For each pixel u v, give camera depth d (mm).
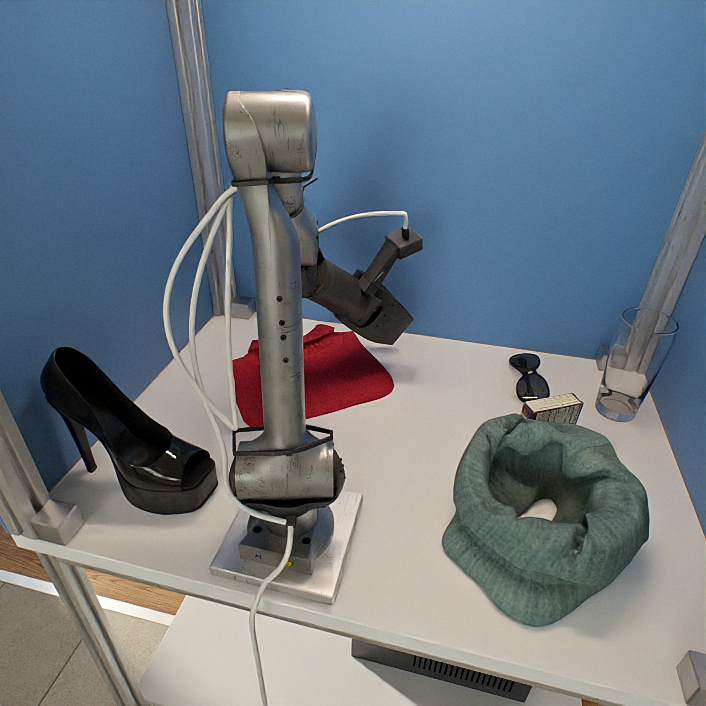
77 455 741
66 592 729
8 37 542
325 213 950
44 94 596
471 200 873
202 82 845
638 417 841
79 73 642
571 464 646
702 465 686
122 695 892
